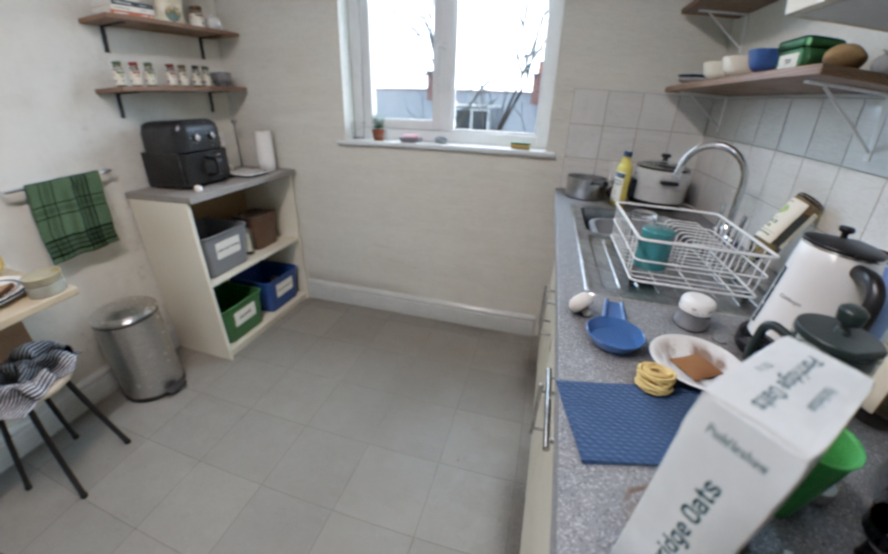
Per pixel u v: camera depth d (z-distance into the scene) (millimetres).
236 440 1460
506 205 1915
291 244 2383
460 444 1494
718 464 209
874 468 379
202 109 1920
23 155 1185
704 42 1367
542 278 2042
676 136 1549
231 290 2169
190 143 1554
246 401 1659
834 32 755
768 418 192
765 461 184
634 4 1380
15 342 1231
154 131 1513
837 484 365
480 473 1373
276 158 2166
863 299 462
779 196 954
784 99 957
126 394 1598
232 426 1524
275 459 1391
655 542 262
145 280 1768
